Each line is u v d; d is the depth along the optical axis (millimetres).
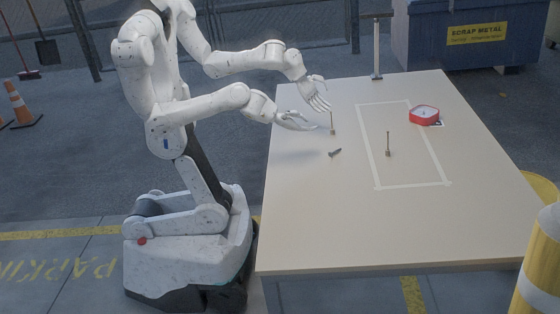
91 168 3223
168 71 1491
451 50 3598
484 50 3586
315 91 1716
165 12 1430
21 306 2113
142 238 1850
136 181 2985
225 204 1845
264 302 1959
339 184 1478
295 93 2186
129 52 1225
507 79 3635
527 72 3707
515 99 3311
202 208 1782
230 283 1809
